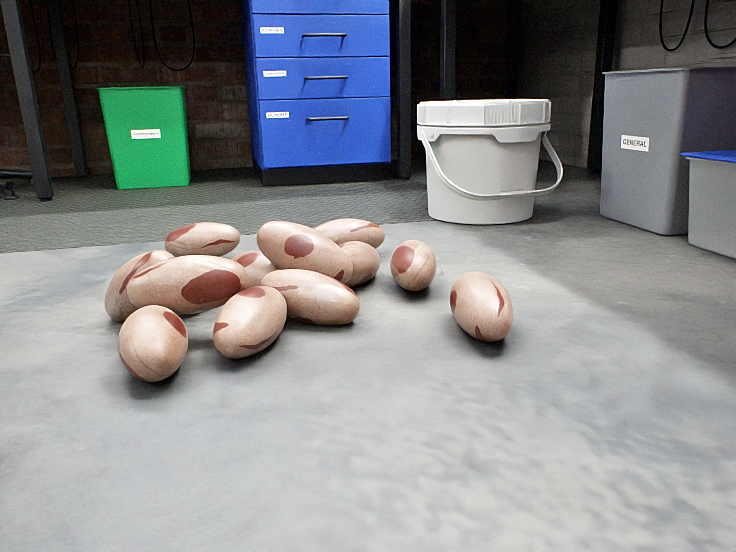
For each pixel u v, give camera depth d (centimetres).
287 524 44.0
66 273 108.1
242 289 75.4
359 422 57.3
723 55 162.9
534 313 83.7
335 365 69.3
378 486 47.9
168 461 51.9
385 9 189.9
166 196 187.3
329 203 169.0
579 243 120.1
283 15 183.3
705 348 71.4
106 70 233.5
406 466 50.4
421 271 87.3
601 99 204.6
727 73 114.9
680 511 44.3
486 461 50.8
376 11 189.5
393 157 270.8
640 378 64.5
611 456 51.1
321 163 198.8
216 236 109.2
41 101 231.1
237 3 238.0
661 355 69.8
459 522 43.8
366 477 49.1
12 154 233.9
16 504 46.9
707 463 49.8
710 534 42.0
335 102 194.3
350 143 199.3
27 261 116.7
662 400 59.9
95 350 75.0
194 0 234.0
